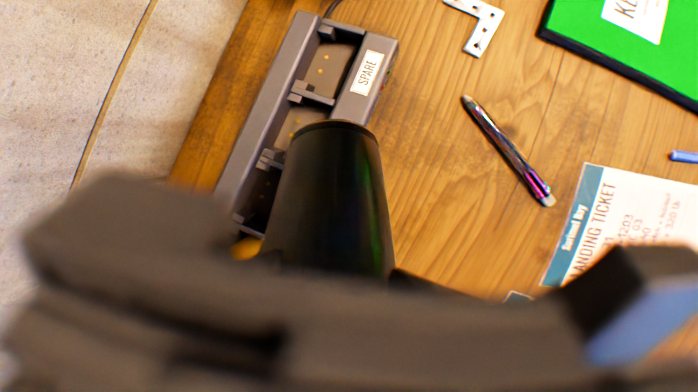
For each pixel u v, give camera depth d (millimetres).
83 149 274
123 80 290
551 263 265
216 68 412
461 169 314
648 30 259
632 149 261
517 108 308
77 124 260
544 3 316
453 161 318
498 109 314
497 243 288
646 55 257
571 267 257
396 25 359
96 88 266
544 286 262
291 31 326
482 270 286
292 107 355
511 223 288
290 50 323
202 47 379
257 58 398
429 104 335
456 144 320
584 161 277
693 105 235
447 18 345
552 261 265
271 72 324
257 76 394
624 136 267
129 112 312
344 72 346
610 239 250
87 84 256
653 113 259
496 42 325
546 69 305
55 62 223
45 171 244
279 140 352
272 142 342
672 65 245
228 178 316
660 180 243
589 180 270
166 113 365
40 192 244
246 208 344
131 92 305
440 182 317
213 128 398
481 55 328
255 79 394
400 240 317
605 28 275
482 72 325
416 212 318
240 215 319
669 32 250
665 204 235
